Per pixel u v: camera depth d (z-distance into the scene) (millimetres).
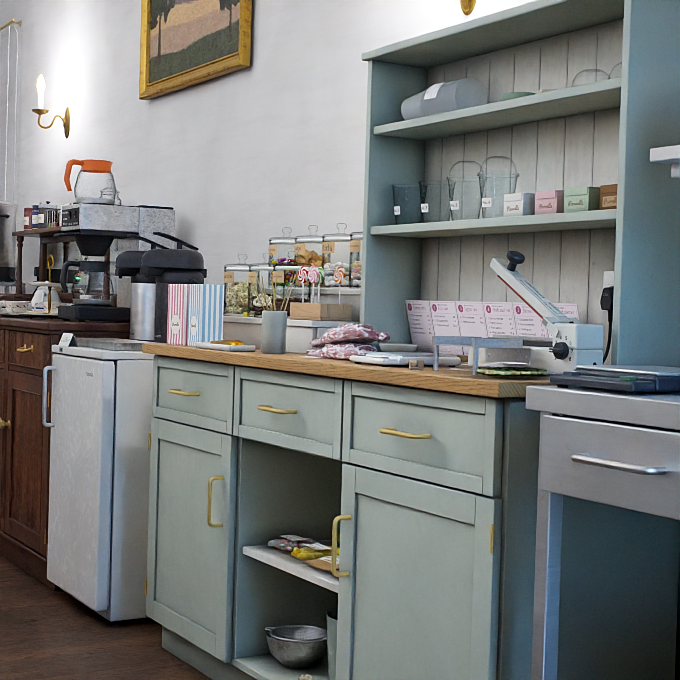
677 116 2391
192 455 3316
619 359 2337
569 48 2718
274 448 3148
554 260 2751
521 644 2227
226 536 3116
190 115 4577
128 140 5107
